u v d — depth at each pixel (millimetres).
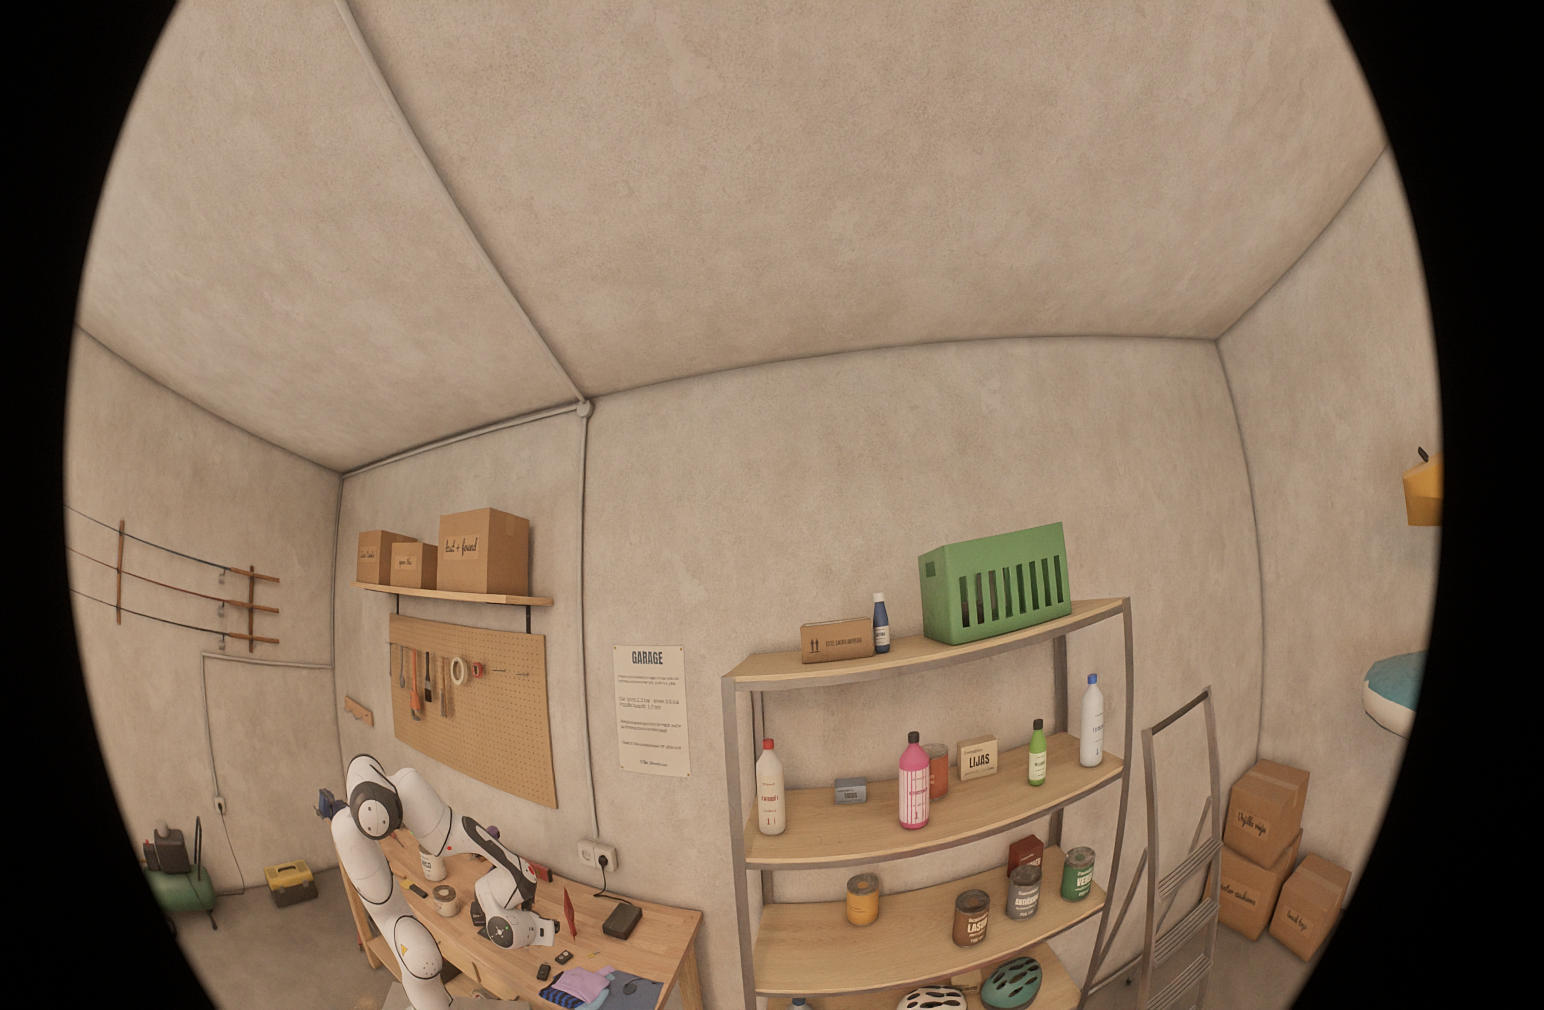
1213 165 423
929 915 865
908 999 742
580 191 769
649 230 915
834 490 1404
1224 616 901
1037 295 1143
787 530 1403
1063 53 424
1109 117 500
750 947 735
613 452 1589
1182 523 1070
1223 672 841
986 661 1178
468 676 1479
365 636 1686
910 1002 719
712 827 1208
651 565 1460
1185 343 1208
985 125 634
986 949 631
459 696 1466
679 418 1568
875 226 944
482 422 1722
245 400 886
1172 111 388
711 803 1231
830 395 1482
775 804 928
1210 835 622
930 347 1455
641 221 885
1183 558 1039
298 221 463
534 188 728
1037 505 1252
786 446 1469
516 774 1343
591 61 511
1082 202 748
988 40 462
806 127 693
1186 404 1158
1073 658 1101
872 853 762
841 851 791
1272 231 420
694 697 1329
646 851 1215
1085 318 1224
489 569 1282
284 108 228
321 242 562
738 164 771
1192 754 812
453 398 1471
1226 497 1007
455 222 731
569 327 1213
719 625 1371
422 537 1719
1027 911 671
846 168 785
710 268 1066
